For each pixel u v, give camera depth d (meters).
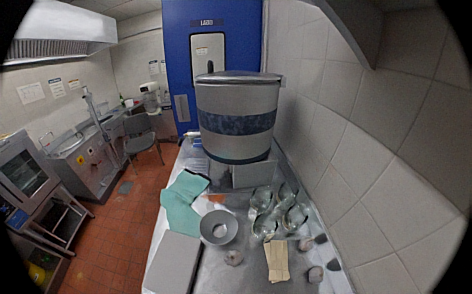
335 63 0.278
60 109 0.897
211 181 0.635
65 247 0.476
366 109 0.212
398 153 0.141
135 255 0.804
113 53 1.722
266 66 0.848
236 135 0.420
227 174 0.678
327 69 0.316
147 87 1.863
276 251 0.348
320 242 0.332
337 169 0.320
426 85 0.077
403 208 0.117
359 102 0.229
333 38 0.254
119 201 1.286
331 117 0.338
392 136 0.154
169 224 0.430
